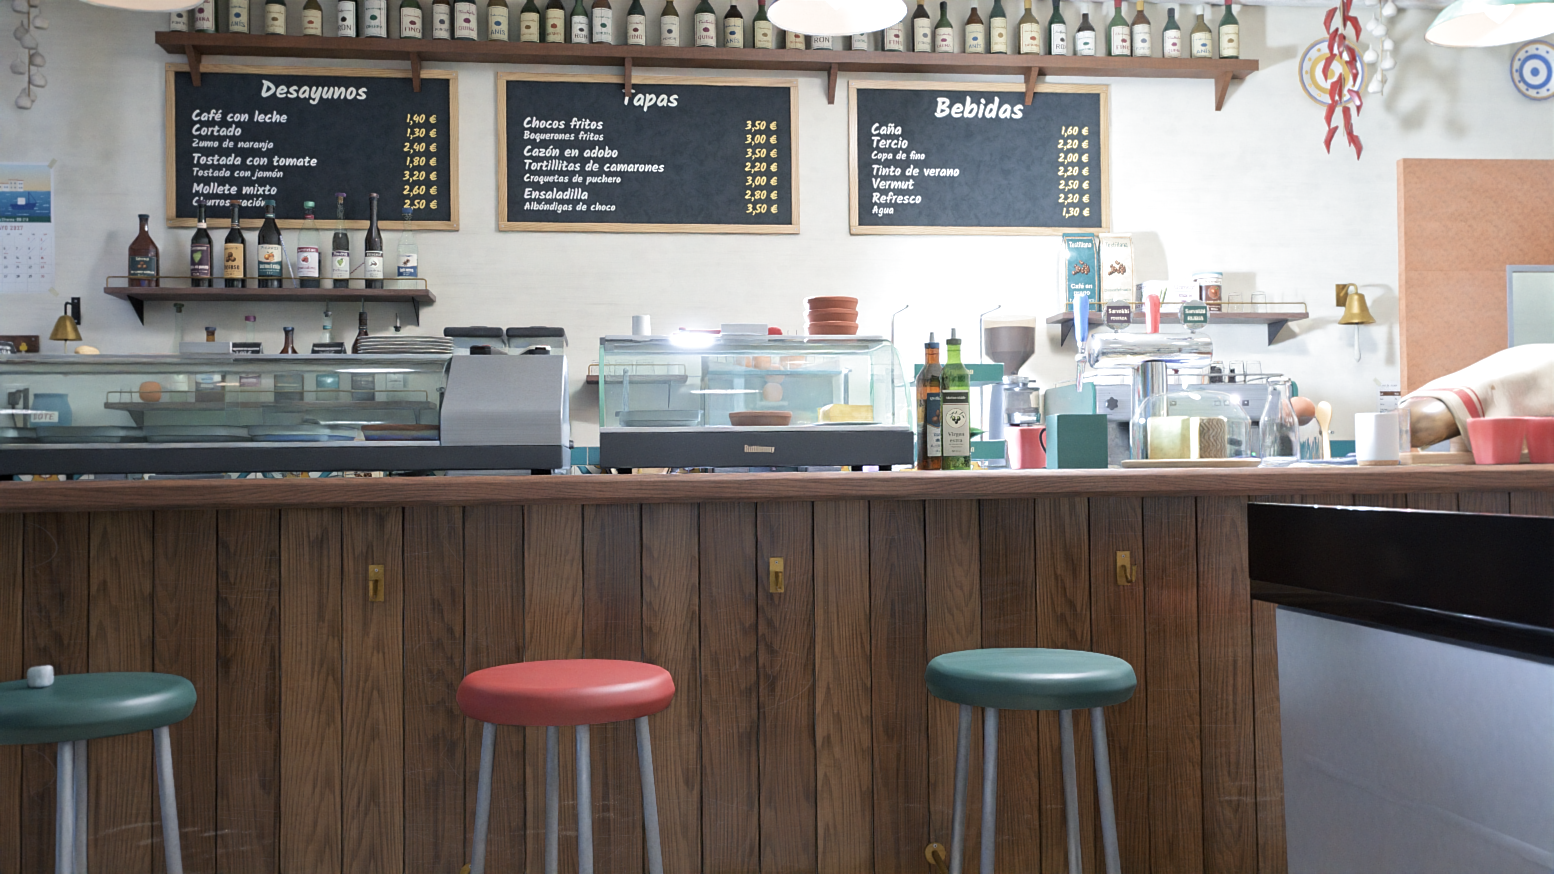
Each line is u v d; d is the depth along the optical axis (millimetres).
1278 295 5267
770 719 2694
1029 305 5152
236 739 2577
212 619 2578
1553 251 4606
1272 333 5216
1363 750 1802
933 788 2728
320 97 4861
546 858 2295
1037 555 2765
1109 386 4632
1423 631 1641
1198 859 2788
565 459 2745
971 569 2748
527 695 2010
